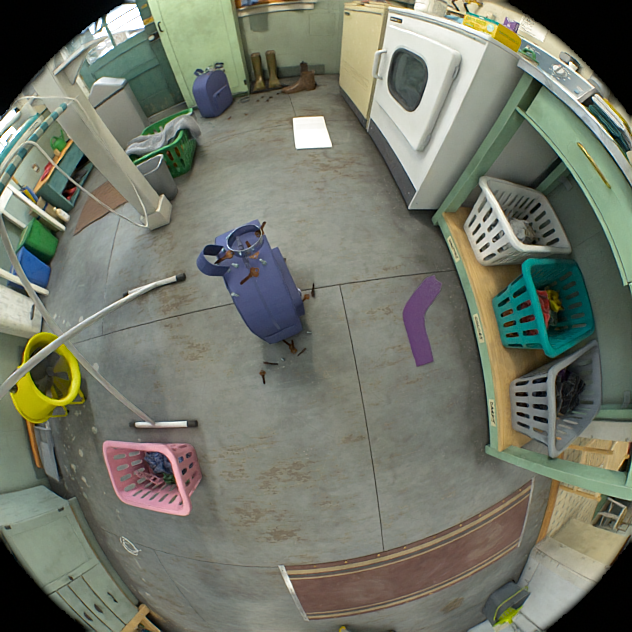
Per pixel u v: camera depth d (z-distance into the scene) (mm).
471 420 801
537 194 608
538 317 496
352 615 568
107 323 880
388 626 518
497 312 747
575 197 462
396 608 572
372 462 782
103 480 717
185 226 971
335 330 874
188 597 564
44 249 856
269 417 814
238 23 572
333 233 953
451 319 883
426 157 670
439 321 881
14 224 539
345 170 1031
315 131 1093
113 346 859
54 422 757
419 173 759
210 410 815
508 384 715
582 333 486
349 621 554
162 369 843
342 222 964
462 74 280
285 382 838
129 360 847
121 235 979
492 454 715
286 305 550
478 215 705
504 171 629
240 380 839
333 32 828
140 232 976
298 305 692
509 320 676
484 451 771
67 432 754
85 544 452
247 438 797
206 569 644
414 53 346
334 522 727
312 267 922
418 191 819
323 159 1048
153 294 905
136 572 570
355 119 1145
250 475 768
